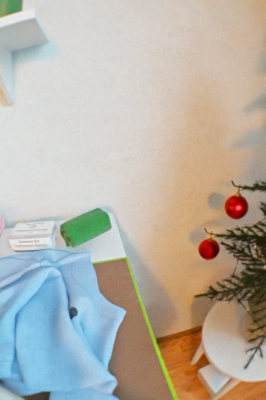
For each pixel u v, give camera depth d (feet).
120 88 1.462
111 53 1.333
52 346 0.735
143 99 1.527
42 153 1.550
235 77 1.552
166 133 1.670
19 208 1.687
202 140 1.749
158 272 2.271
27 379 0.561
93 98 1.458
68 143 1.561
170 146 1.721
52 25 1.141
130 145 1.659
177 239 2.128
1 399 0.271
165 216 1.986
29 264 1.116
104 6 1.141
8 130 1.418
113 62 1.367
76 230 1.309
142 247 2.084
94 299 0.989
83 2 1.093
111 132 1.590
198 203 2.000
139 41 1.322
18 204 1.671
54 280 1.082
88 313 0.885
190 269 2.356
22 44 1.066
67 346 0.695
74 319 0.825
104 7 1.145
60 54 1.264
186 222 2.062
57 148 1.559
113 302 1.006
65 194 1.720
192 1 1.193
